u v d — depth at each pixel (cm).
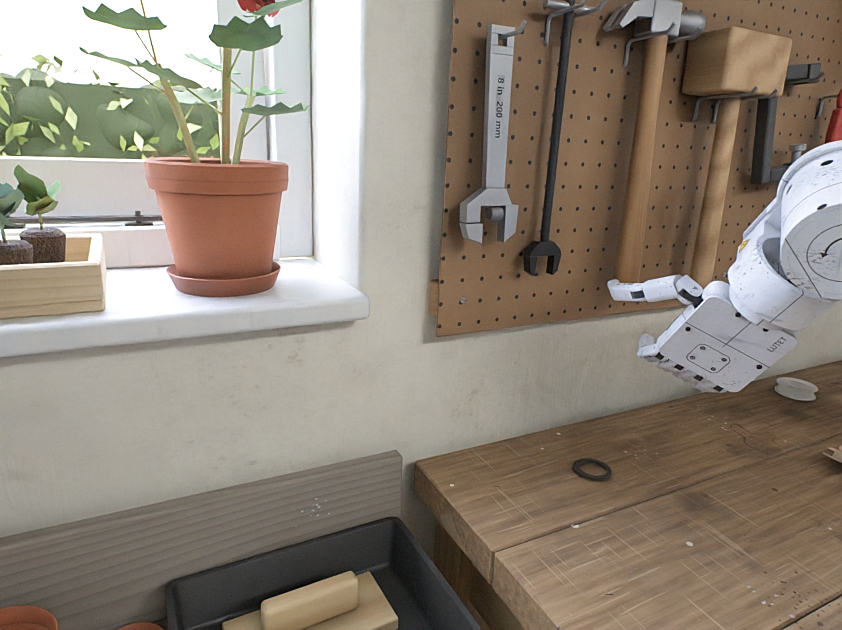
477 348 67.6
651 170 68.9
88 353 48.3
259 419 57.3
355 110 54.7
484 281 62.1
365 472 60.4
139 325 46.6
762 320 43.9
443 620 52.7
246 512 55.2
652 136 62.3
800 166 42.2
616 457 67.8
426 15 53.4
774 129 72.4
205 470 56.1
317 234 70.2
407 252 59.6
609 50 61.0
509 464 65.2
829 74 79.2
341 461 63.1
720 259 79.8
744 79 63.0
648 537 54.0
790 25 72.8
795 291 40.3
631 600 46.3
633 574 49.1
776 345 45.9
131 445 52.1
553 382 75.0
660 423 76.8
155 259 62.9
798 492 62.4
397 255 59.2
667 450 69.9
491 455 66.9
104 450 51.2
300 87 65.9
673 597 46.8
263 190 50.8
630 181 63.9
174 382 52.3
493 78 52.9
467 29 52.9
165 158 55.1
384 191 56.5
